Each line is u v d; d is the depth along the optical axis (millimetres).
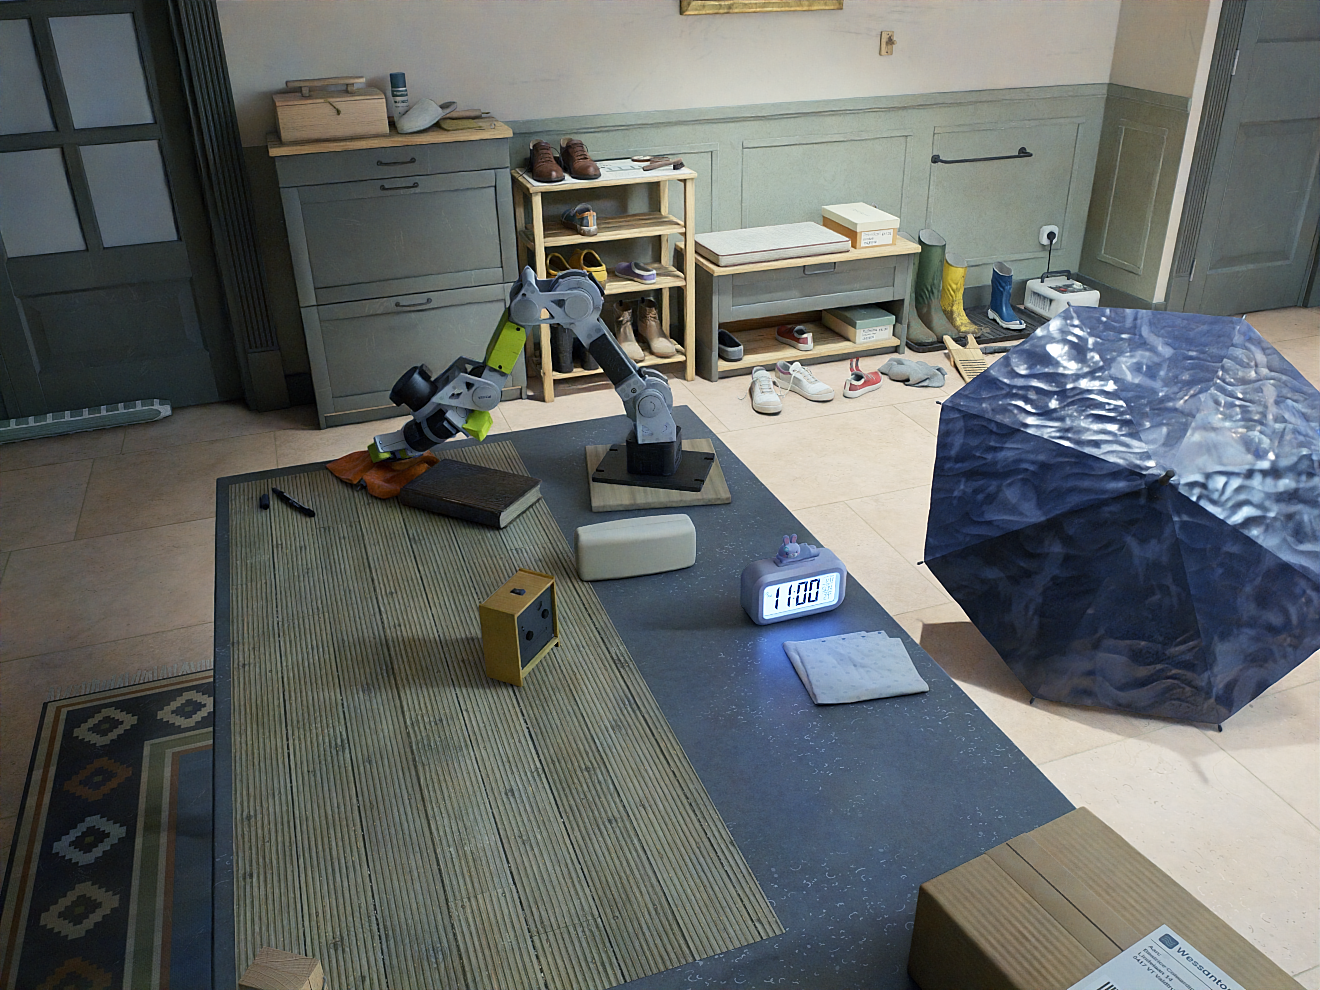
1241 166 4508
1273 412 2426
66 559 3097
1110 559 2359
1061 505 2414
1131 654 2383
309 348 3712
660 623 1419
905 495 3380
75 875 2044
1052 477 2442
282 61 3558
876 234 4196
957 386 4160
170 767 2312
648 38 3933
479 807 1126
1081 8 4477
